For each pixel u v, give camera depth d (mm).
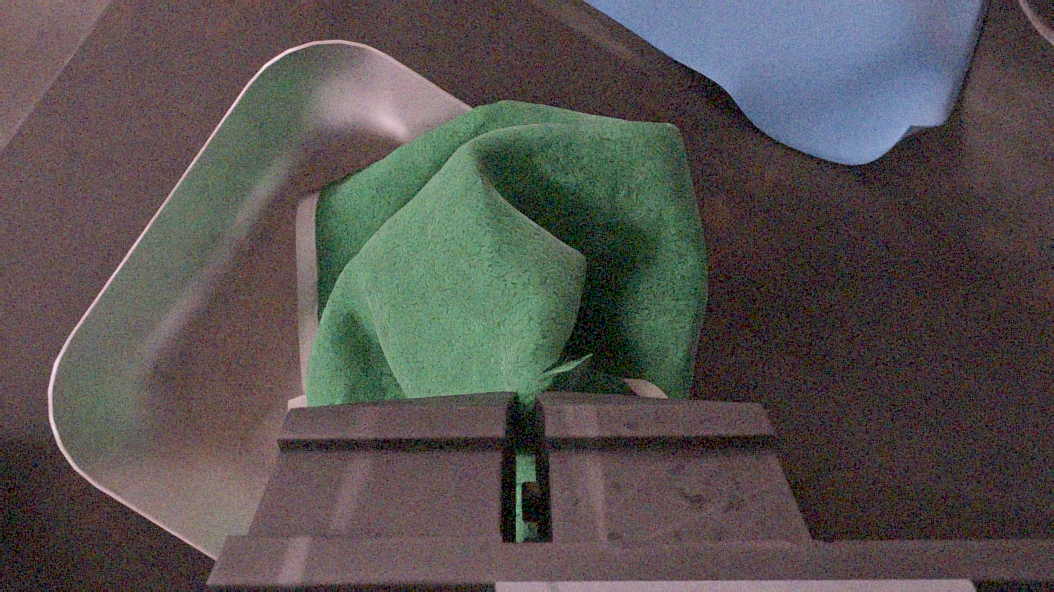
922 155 263
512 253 177
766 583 58
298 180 231
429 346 186
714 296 252
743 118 259
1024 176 265
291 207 230
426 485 72
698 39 257
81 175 239
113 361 210
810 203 258
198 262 221
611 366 217
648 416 78
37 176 238
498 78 253
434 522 68
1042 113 268
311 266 226
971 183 263
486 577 59
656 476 73
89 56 243
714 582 58
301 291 226
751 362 251
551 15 257
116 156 241
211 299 225
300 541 62
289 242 229
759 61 256
